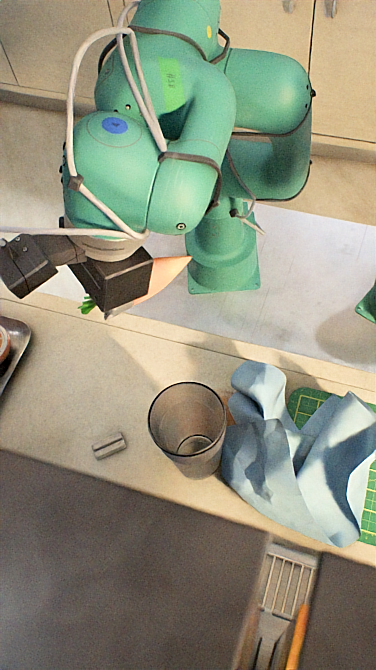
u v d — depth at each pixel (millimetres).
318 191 2163
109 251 530
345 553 727
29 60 2249
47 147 2393
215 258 1008
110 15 1972
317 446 735
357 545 730
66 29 2074
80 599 185
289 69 635
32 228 472
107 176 467
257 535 189
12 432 841
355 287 1046
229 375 853
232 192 863
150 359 877
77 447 821
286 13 1775
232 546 189
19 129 2456
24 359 896
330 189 2162
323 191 2161
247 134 686
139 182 470
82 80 2249
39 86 2347
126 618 182
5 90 2487
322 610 178
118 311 603
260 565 185
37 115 2486
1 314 938
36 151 2387
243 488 730
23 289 521
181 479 787
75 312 928
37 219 2218
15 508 201
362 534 733
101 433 828
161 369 867
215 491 775
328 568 183
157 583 185
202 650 176
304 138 712
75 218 512
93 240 521
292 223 1126
